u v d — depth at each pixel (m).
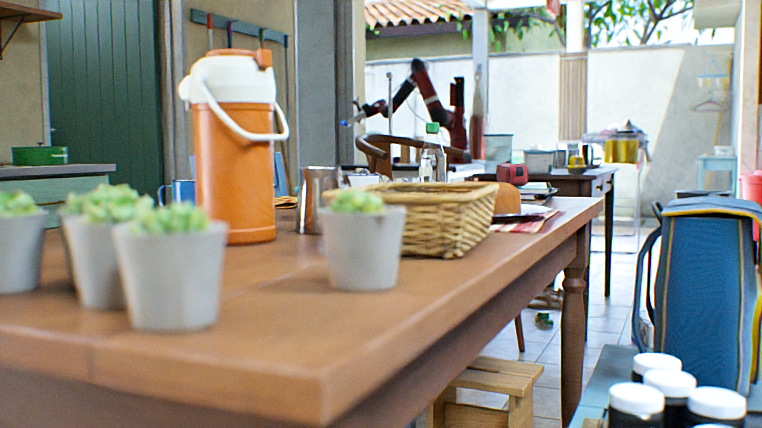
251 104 1.019
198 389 0.486
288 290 0.706
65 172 2.327
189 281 0.544
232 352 0.493
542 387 2.625
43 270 0.832
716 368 1.157
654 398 0.902
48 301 0.662
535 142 9.125
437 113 4.692
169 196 3.576
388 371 0.539
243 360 0.475
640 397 0.909
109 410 0.625
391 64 9.851
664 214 1.187
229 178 1.019
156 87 3.503
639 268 1.257
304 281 0.753
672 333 1.189
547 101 9.015
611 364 1.436
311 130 5.361
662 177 8.527
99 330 0.555
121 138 3.606
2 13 2.427
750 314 1.155
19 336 0.560
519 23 9.910
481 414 1.918
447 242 0.880
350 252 0.688
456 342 0.879
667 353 1.199
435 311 0.636
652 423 0.897
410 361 0.733
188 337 0.533
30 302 0.657
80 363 0.533
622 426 0.908
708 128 8.268
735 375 1.150
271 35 4.171
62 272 0.818
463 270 0.811
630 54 8.553
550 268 1.478
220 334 0.541
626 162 5.719
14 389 0.676
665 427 0.959
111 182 3.657
